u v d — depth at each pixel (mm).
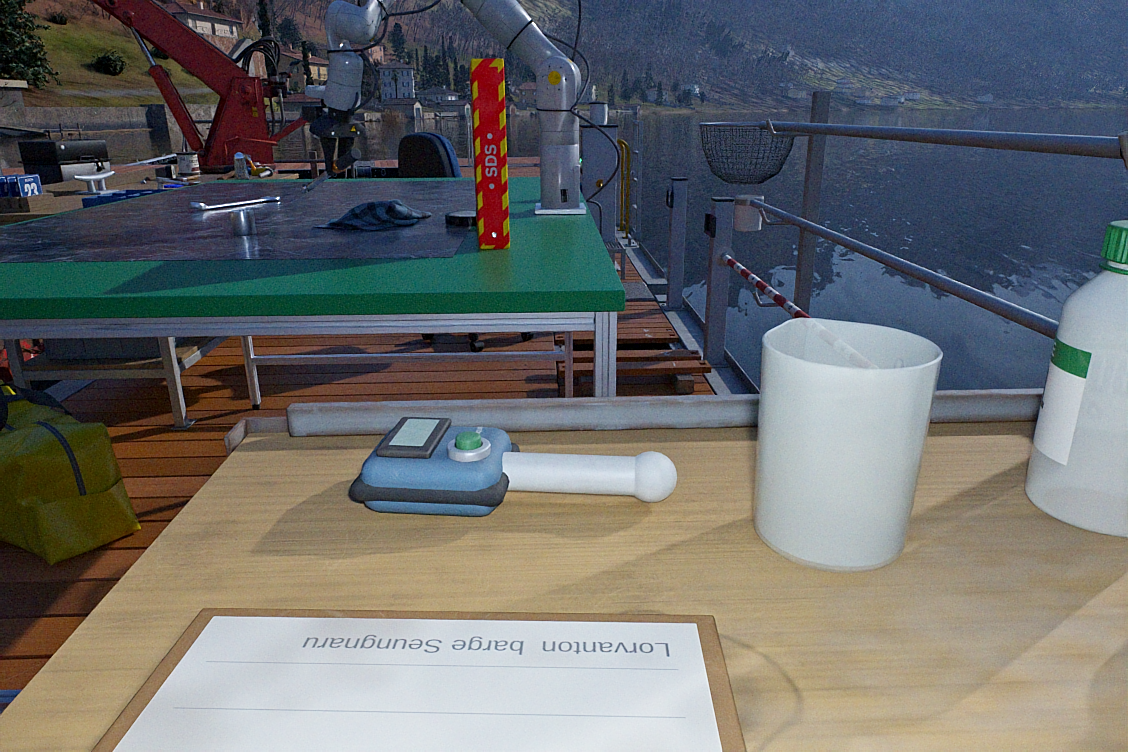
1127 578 366
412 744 267
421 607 348
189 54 8871
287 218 1756
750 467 482
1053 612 342
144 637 330
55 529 1989
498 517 425
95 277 1143
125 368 2798
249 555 390
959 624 334
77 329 1050
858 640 325
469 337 3742
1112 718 282
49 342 2827
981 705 289
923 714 285
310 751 264
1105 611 342
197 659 309
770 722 282
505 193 1323
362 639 320
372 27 1578
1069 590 357
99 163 9793
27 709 291
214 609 342
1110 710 286
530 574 373
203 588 364
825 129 1909
